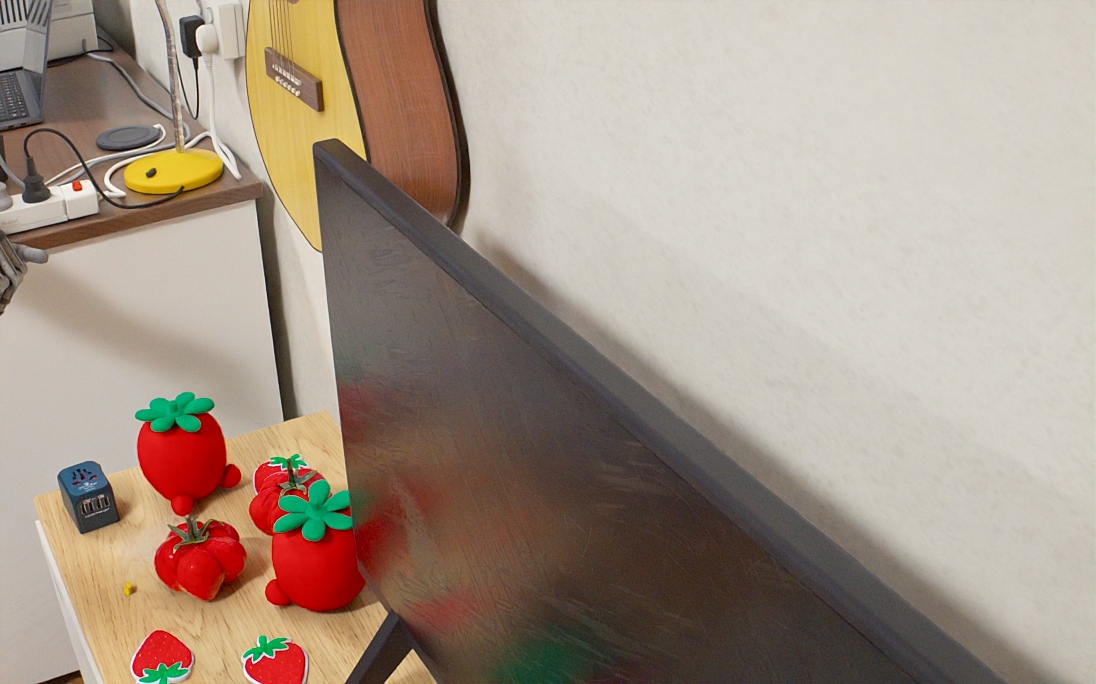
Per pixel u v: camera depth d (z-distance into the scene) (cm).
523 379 71.5
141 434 136.5
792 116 72.5
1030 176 58.2
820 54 69.0
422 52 108.2
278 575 121.4
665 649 64.2
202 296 166.0
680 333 89.1
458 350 79.2
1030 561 64.3
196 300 165.8
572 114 94.2
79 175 165.2
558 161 97.9
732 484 56.4
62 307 155.7
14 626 170.2
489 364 75.4
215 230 163.2
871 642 48.2
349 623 122.9
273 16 114.5
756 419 83.6
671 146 84.1
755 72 74.4
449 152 109.8
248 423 178.0
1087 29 52.9
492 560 83.4
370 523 107.8
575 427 67.1
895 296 68.8
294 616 123.7
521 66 99.0
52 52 216.5
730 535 55.8
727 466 57.7
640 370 95.2
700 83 79.4
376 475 102.4
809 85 70.5
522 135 101.8
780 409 81.0
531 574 77.9
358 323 96.3
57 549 132.4
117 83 204.0
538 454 72.3
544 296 105.8
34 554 167.5
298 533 119.9
